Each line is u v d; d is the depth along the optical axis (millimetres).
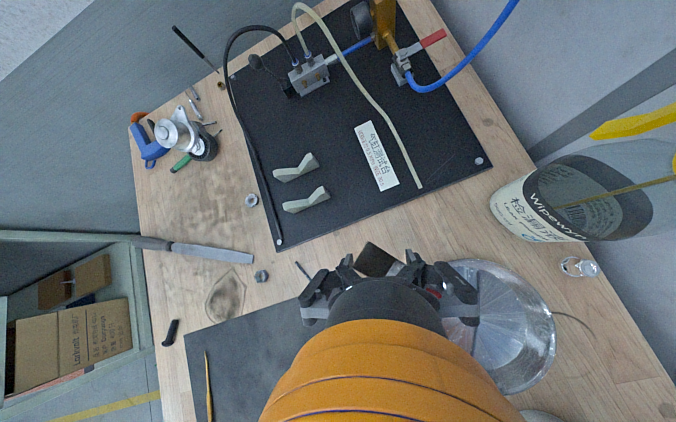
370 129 353
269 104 419
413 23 370
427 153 322
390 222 332
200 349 390
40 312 1565
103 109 633
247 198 403
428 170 318
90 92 580
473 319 147
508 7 197
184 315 414
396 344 73
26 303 1626
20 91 527
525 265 277
